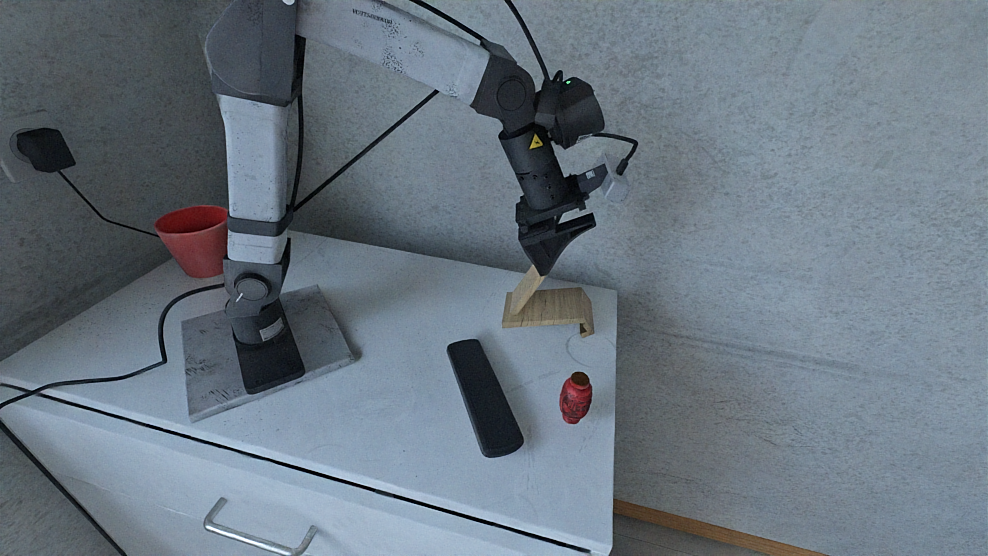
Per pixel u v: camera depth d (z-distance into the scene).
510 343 0.652
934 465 0.997
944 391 0.890
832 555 1.258
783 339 0.914
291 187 1.008
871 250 0.775
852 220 0.755
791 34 0.637
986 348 0.820
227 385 0.542
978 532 1.075
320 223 1.046
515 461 0.493
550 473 0.484
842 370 0.920
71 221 0.704
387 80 0.818
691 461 1.186
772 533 1.269
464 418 0.537
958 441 0.946
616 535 1.332
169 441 0.513
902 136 0.672
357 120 0.877
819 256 0.802
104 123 0.725
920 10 0.590
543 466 0.490
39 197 0.657
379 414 0.535
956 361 0.849
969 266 0.750
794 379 0.962
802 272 0.826
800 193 0.752
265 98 0.417
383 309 0.701
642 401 1.108
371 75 0.820
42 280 0.680
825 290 0.835
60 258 0.698
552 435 0.524
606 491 0.470
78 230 0.716
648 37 0.682
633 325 0.987
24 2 0.601
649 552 1.297
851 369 0.914
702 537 1.341
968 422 0.915
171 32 0.808
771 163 0.737
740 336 0.935
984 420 0.904
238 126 0.432
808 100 0.676
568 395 0.509
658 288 0.920
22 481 0.702
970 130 0.648
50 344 0.599
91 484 0.642
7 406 0.553
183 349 0.587
